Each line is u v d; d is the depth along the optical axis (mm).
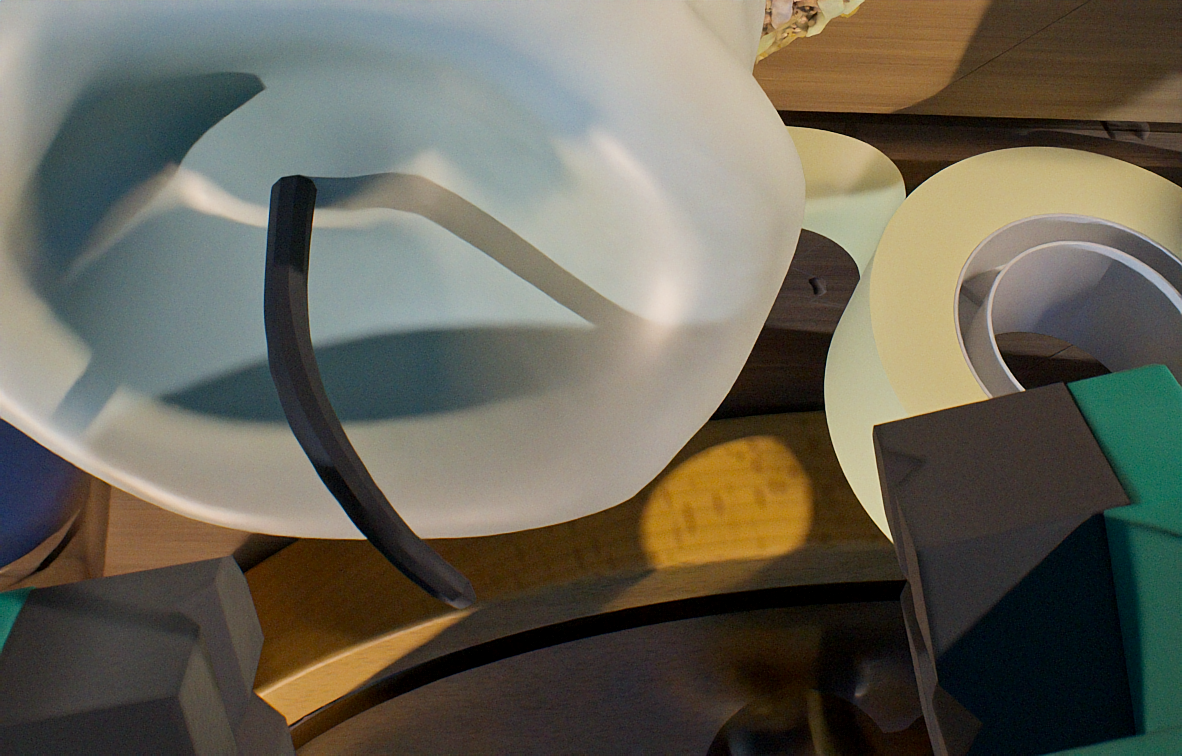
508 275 111
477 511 117
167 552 349
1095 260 281
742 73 98
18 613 109
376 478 116
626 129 94
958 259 273
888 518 115
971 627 100
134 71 94
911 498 104
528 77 93
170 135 106
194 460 115
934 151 288
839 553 315
